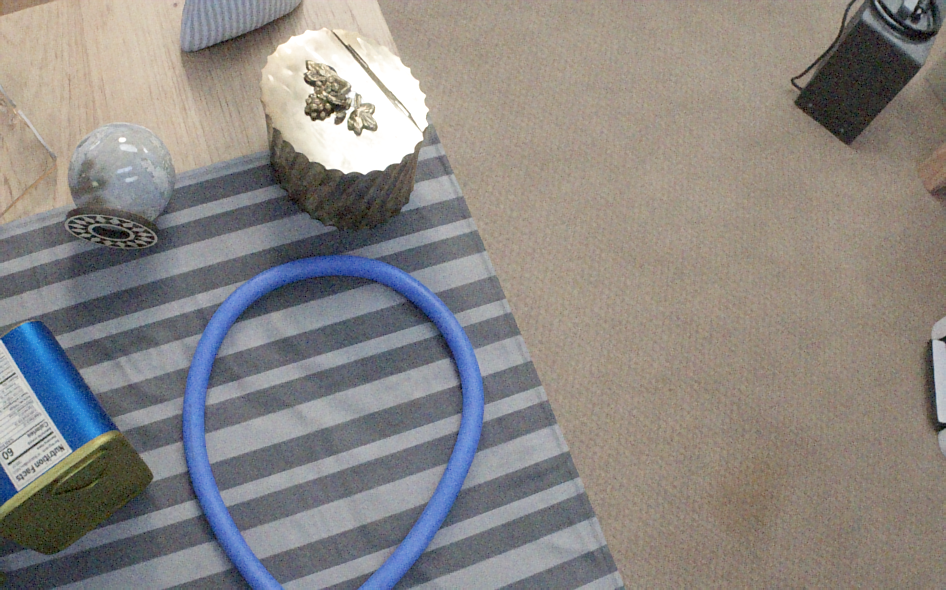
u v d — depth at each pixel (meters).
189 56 0.623
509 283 1.423
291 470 0.511
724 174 1.592
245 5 0.592
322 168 0.510
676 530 1.294
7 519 0.365
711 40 1.737
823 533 1.328
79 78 0.601
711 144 1.617
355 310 0.561
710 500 1.323
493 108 1.565
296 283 0.562
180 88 0.610
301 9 0.658
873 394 1.451
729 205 1.564
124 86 0.604
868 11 1.445
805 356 1.459
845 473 1.379
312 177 0.532
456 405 0.545
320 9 0.661
